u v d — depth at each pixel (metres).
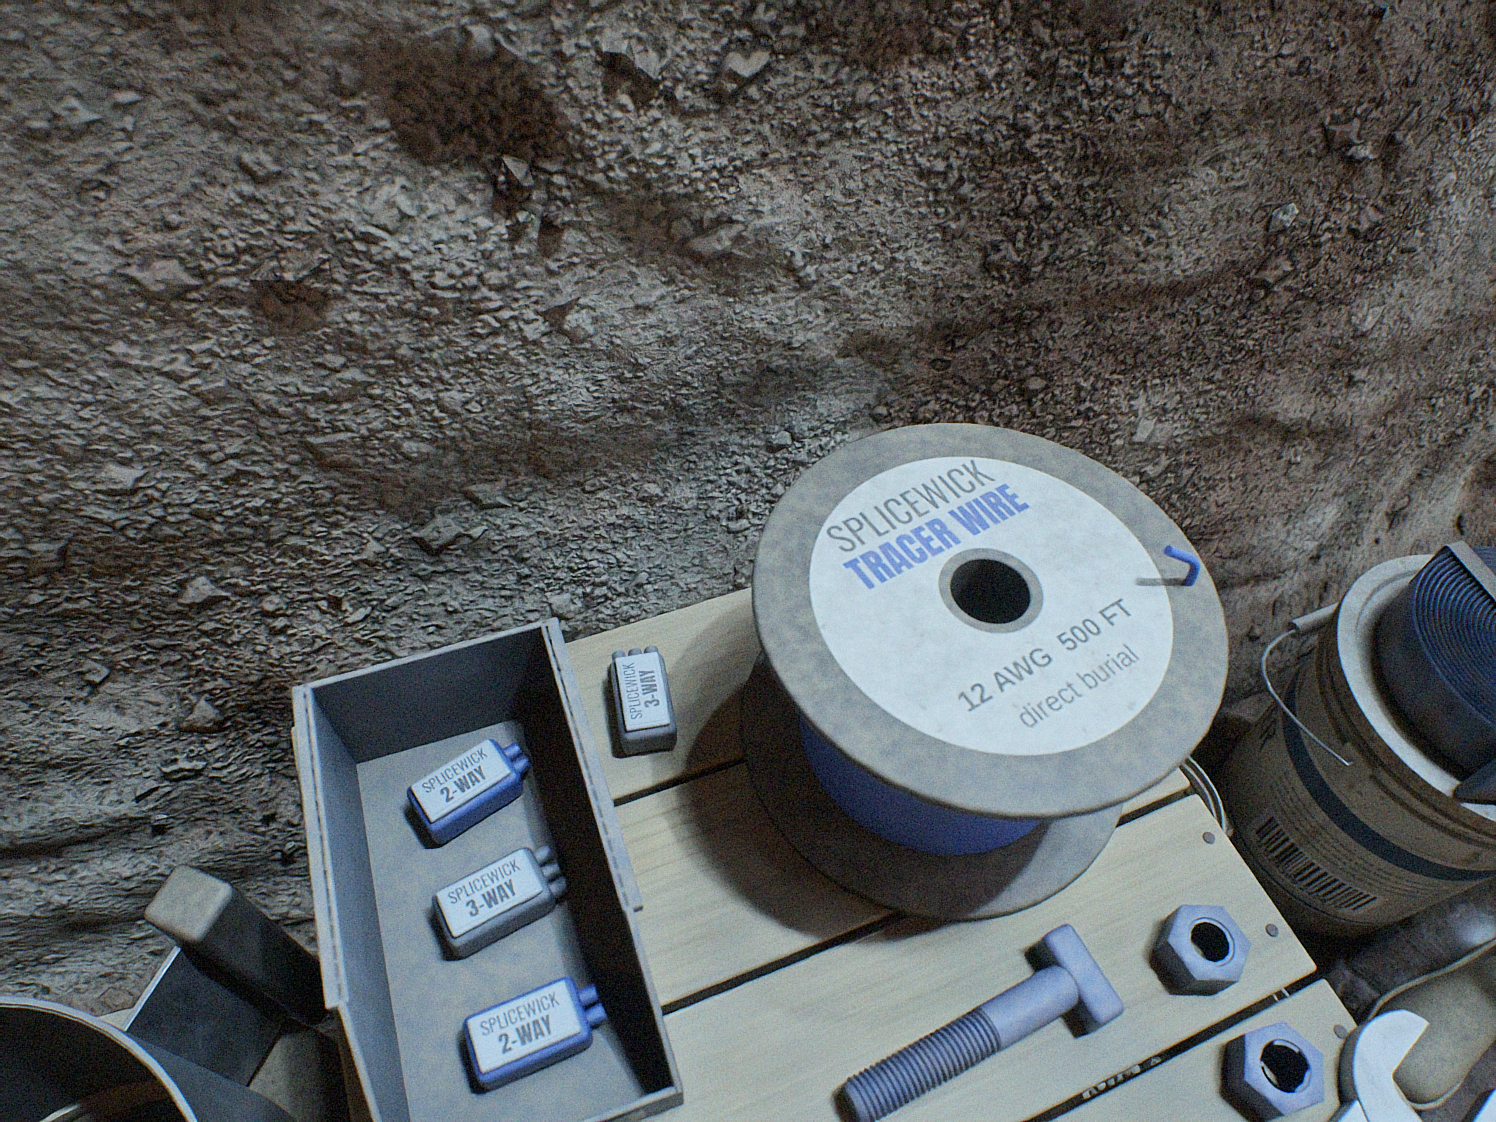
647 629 0.509
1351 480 1.076
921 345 0.669
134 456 0.510
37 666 0.598
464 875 0.423
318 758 0.378
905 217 0.579
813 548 0.395
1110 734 0.348
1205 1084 0.384
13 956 0.781
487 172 0.472
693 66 0.463
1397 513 1.237
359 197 0.452
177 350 0.476
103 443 0.497
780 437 0.687
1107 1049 0.391
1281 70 0.605
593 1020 0.378
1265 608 1.211
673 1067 0.347
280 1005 0.587
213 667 0.653
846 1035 0.392
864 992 0.403
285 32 0.389
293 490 0.570
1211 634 0.376
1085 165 0.602
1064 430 0.796
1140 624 0.377
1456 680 0.820
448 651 0.410
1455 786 0.827
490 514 0.647
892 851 0.433
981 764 0.339
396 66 0.417
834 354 0.643
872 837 0.437
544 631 0.417
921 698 0.354
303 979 0.593
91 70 0.374
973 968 0.410
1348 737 0.909
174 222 0.431
